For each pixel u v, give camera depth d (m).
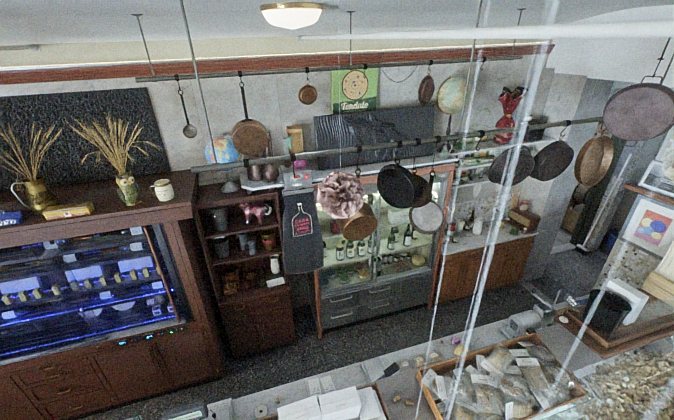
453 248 3.812
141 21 1.925
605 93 3.405
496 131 1.645
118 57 2.381
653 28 0.484
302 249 3.027
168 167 2.814
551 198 3.922
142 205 2.270
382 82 3.048
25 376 2.644
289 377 3.390
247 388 3.296
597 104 3.443
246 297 3.192
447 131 3.279
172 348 2.959
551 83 3.608
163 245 2.476
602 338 2.262
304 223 2.908
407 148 3.177
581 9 2.566
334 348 3.689
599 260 4.940
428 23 2.663
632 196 5.045
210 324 3.023
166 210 2.290
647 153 4.669
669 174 1.651
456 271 3.963
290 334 3.610
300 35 2.642
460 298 4.320
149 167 2.764
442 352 2.573
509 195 4.240
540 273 4.594
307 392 2.316
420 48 2.974
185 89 2.602
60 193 2.501
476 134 1.617
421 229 1.829
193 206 2.474
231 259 3.040
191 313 2.852
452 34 0.906
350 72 2.858
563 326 2.437
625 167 4.484
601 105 3.466
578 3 1.991
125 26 2.011
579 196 5.347
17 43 2.161
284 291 3.275
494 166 1.796
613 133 1.749
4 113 2.314
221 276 3.489
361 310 3.809
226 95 2.709
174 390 3.272
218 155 2.597
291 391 2.327
